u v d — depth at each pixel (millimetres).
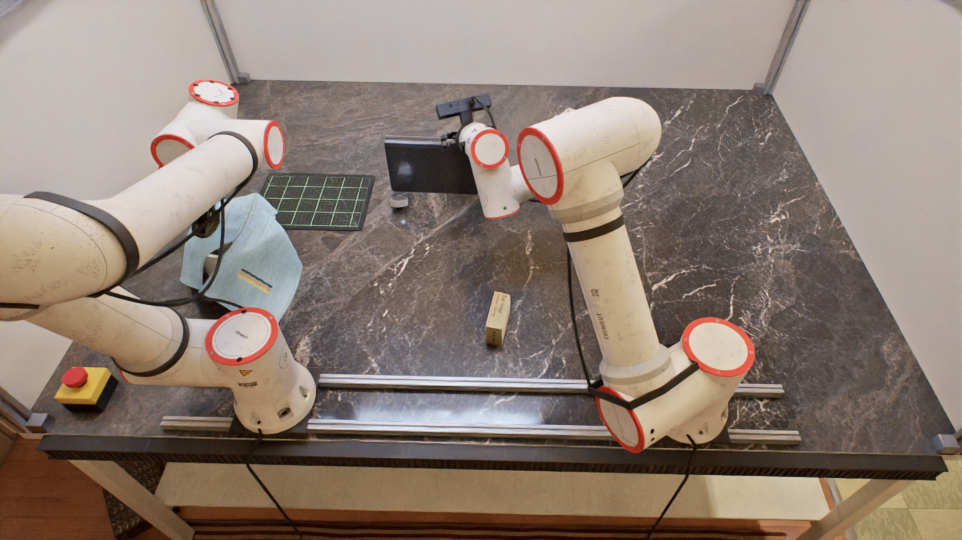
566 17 1759
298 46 1846
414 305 1305
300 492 1527
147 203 658
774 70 1842
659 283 1357
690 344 956
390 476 1558
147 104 1471
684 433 1048
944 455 1085
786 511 1507
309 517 1707
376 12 1759
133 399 1141
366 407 1135
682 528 1687
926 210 1204
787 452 1086
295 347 1227
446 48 1841
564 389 1149
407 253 1412
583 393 1161
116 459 1104
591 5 1730
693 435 1046
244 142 880
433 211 1514
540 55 1852
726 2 1715
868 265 1389
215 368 949
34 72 1115
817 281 1366
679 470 1095
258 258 1256
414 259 1399
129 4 1392
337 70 1906
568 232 861
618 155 825
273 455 1071
